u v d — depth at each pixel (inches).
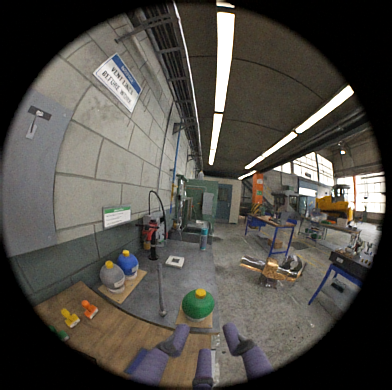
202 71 28.41
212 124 74.05
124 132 19.23
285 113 38.71
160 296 9.33
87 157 11.77
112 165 18.06
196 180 94.58
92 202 13.98
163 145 40.88
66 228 8.43
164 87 29.98
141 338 3.89
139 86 17.43
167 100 36.08
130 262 16.59
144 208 33.12
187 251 33.82
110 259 17.28
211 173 263.04
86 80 4.86
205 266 25.67
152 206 38.82
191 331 7.23
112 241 18.77
